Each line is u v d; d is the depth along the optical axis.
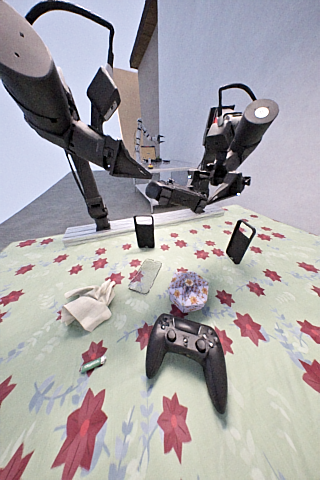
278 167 1.695
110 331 0.328
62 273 0.479
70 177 5.918
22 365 0.293
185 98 3.029
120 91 8.395
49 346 0.312
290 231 0.700
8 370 0.290
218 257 0.541
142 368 0.276
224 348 0.302
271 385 0.266
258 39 1.749
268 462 0.217
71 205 3.118
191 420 0.234
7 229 2.204
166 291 0.414
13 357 0.304
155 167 2.454
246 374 0.274
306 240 0.635
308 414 0.249
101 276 0.465
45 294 0.414
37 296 0.410
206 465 0.212
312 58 1.411
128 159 0.250
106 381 0.265
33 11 0.206
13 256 0.559
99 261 0.526
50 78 0.176
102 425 0.233
